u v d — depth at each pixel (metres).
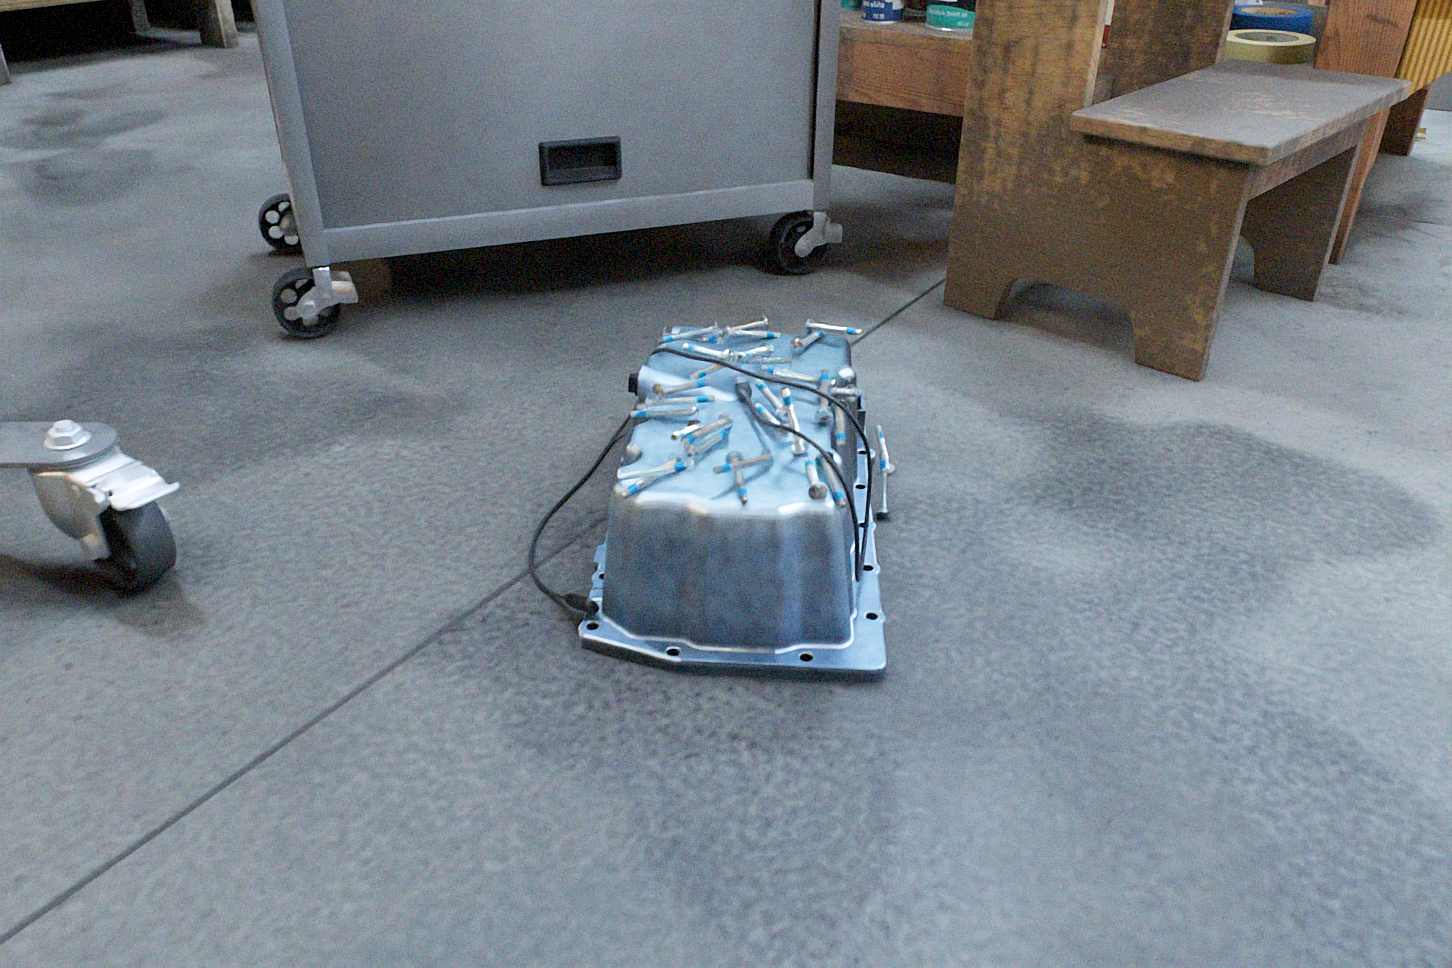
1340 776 0.729
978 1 1.233
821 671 0.799
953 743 0.750
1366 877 0.662
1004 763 0.735
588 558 0.930
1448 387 1.211
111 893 0.647
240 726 0.761
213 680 0.800
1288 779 0.726
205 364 1.243
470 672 0.808
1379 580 0.912
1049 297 1.427
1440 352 1.287
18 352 1.265
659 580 0.802
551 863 0.664
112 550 0.868
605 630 0.830
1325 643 0.843
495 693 0.789
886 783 0.719
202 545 0.944
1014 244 1.308
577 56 1.273
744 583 0.790
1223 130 1.111
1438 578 0.915
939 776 0.725
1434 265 1.525
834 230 1.476
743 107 1.368
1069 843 0.680
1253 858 0.672
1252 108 1.188
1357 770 0.734
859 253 1.564
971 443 1.101
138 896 0.645
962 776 0.725
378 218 1.277
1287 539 0.961
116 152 1.963
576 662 0.818
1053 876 0.659
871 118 2.225
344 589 0.892
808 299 1.418
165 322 1.340
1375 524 0.982
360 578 0.905
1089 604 0.881
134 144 2.009
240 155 1.959
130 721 0.765
